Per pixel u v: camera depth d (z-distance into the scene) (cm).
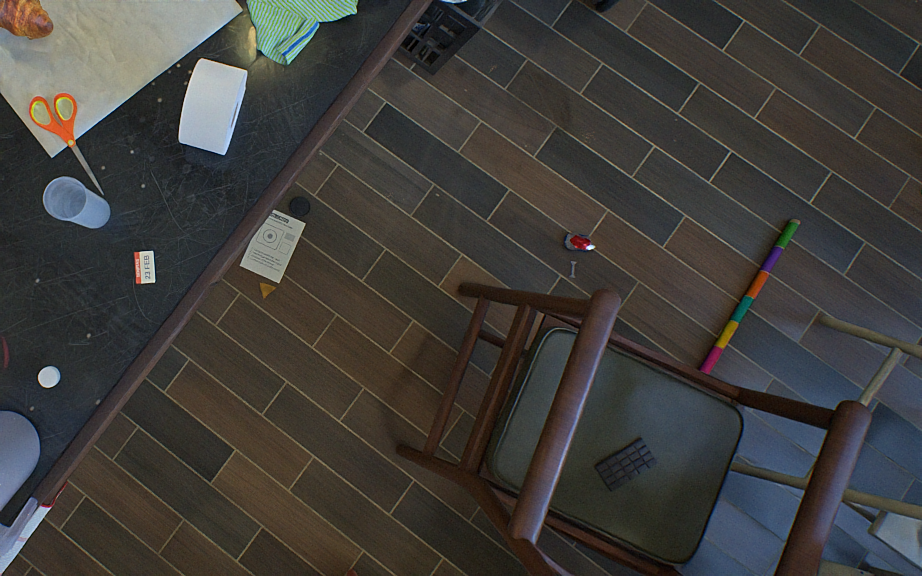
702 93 180.4
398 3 90.4
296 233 179.0
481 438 133.1
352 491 171.0
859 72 179.8
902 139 177.4
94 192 88.6
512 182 179.1
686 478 125.1
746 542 166.8
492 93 182.1
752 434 169.8
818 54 180.7
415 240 178.0
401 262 177.5
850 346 171.6
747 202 176.6
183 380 175.5
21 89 90.5
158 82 90.1
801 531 106.1
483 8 170.0
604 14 183.8
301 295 177.2
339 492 171.1
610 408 126.8
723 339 170.6
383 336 175.4
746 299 171.7
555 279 175.8
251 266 178.3
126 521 171.8
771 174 177.3
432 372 173.9
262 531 170.5
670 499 124.6
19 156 89.5
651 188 177.8
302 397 174.1
